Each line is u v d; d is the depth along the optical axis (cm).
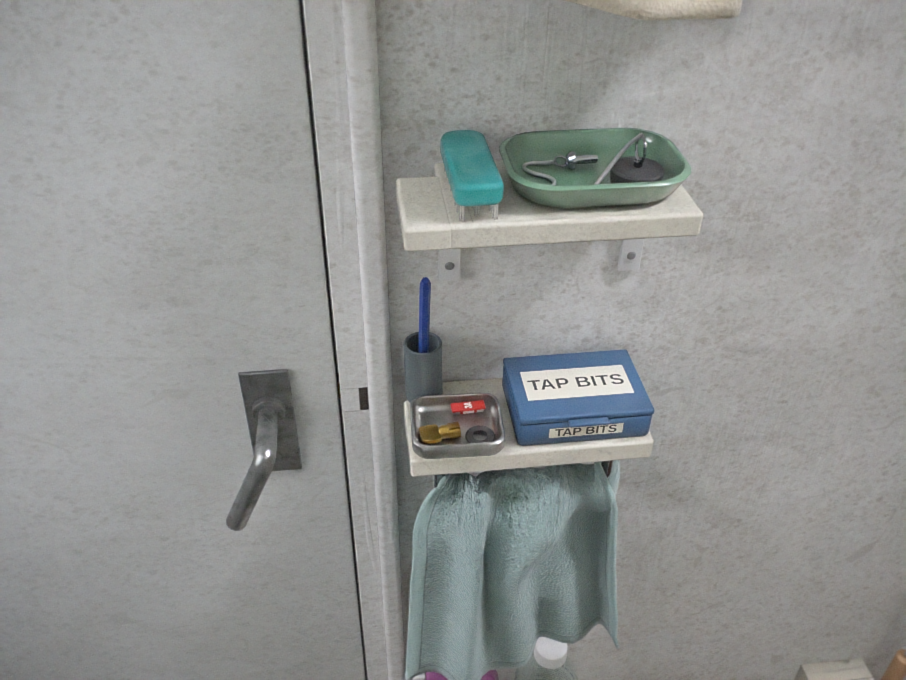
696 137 63.1
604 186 54.1
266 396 73.1
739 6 46.6
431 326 70.9
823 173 66.4
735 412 81.8
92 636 91.2
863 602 105.6
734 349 76.7
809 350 77.9
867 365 80.1
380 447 76.3
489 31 56.4
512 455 67.7
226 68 56.0
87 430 73.5
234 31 54.6
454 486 72.6
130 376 70.5
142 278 64.9
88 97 56.0
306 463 79.2
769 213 68.1
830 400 82.4
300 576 89.3
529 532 73.0
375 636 97.3
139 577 86.3
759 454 86.0
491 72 58.1
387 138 60.2
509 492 73.6
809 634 108.7
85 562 83.9
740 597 101.6
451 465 67.5
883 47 60.5
